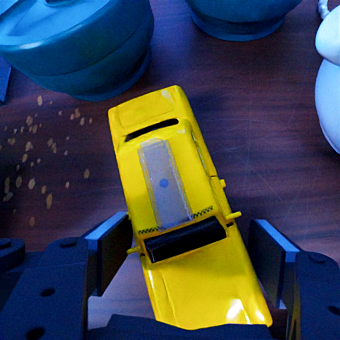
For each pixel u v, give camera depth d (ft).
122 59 0.366
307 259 0.185
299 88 0.431
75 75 0.345
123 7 0.301
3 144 0.473
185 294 0.247
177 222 0.240
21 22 0.310
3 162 0.456
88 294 0.197
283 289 0.205
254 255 0.296
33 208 0.411
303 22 0.490
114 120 0.342
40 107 0.494
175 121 0.402
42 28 0.297
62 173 0.429
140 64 0.451
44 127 0.473
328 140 0.383
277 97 0.430
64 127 0.466
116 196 0.400
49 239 0.387
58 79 0.348
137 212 0.248
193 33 0.514
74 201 0.406
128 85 0.468
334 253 0.325
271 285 0.226
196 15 0.481
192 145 0.271
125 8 0.305
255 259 0.290
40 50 0.282
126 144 0.287
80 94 0.437
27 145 0.461
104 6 0.281
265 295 0.318
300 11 0.504
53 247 0.184
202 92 0.454
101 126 0.455
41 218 0.402
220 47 0.490
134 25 0.340
